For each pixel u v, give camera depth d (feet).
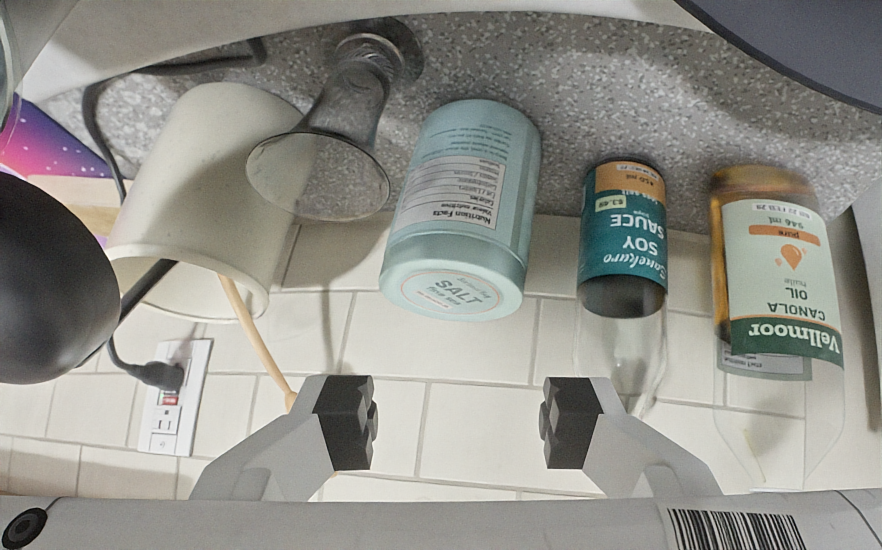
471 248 0.643
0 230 0.212
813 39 0.222
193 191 0.555
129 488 1.058
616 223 0.781
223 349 1.084
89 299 0.314
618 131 0.733
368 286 1.089
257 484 0.208
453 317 0.875
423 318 1.078
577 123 0.724
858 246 1.108
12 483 1.070
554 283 1.080
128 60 0.320
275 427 0.246
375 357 1.072
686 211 0.979
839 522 0.194
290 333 1.083
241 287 0.866
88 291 0.309
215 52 0.489
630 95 0.629
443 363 1.068
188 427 1.050
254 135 0.605
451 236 0.636
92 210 0.777
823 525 0.192
